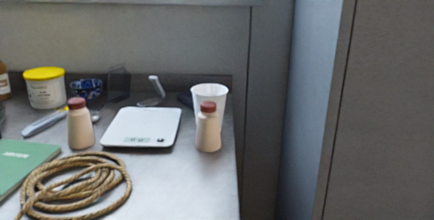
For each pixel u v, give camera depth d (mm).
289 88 1148
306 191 899
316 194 821
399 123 753
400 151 778
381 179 805
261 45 1153
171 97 1156
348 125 756
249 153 1300
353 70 711
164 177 740
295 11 1082
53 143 862
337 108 742
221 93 930
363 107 741
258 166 1320
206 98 863
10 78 1186
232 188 710
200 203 665
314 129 837
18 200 662
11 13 1121
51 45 1158
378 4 664
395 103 737
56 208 630
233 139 900
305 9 954
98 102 1104
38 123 928
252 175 1334
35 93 1027
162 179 734
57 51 1165
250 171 1328
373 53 699
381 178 804
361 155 782
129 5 1110
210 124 819
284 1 1102
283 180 1216
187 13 1118
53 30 1140
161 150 842
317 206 833
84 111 829
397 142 770
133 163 787
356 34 685
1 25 1136
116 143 831
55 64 1182
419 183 808
